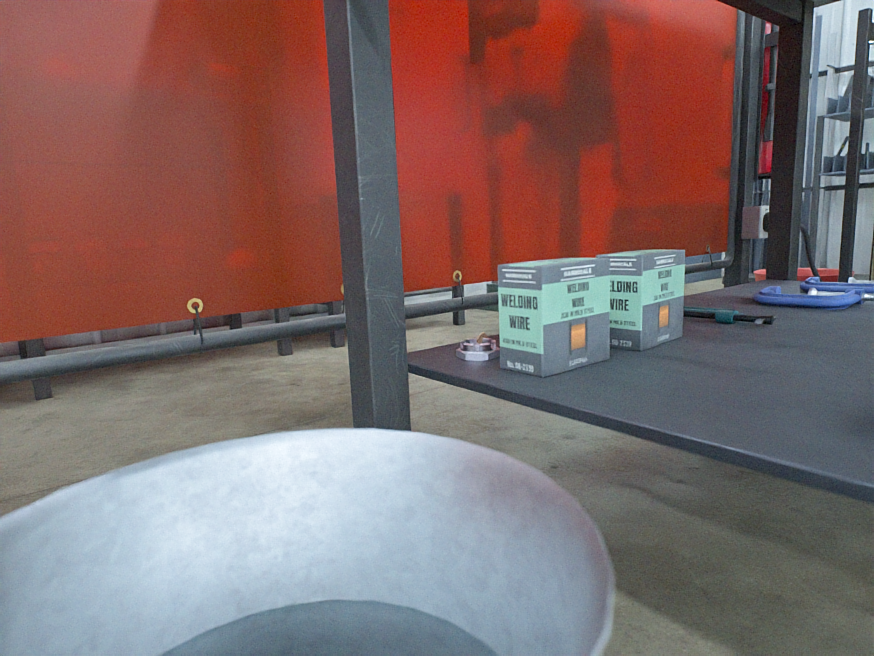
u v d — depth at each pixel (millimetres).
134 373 1874
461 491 368
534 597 314
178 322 2351
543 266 551
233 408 1446
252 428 1289
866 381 512
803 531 777
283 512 401
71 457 1162
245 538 393
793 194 1267
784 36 1237
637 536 783
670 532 789
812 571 690
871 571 685
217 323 2440
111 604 339
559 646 283
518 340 586
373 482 399
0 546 286
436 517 381
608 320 625
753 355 623
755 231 1430
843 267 1514
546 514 303
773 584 669
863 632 587
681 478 950
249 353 2112
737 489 904
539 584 309
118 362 621
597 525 815
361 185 594
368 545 403
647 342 672
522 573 327
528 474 326
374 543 402
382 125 602
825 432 398
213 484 382
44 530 309
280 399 1506
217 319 2436
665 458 1032
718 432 407
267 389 1609
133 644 348
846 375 533
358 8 571
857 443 377
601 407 472
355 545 404
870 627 594
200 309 675
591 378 561
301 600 406
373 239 610
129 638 346
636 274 653
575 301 586
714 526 799
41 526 307
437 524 381
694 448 399
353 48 572
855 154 1460
